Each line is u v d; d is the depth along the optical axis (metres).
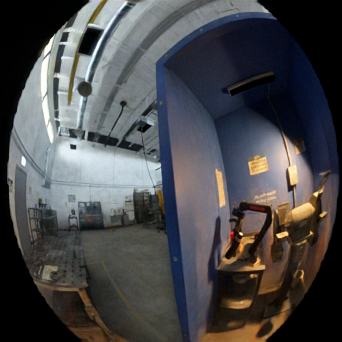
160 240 3.978
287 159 0.731
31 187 0.985
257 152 1.032
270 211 0.479
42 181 1.962
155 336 0.414
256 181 1.032
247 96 0.947
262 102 0.927
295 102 0.481
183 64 0.669
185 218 0.464
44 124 1.600
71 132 4.778
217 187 0.938
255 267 0.478
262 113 0.949
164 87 0.545
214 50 0.517
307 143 0.457
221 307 0.542
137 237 4.455
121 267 1.977
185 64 0.669
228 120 1.302
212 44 0.468
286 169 0.742
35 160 1.282
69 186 4.443
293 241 0.352
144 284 1.476
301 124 0.502
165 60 0.574
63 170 4.181
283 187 0.765
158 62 0.636
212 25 0.299
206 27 0.332
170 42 2.465
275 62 0.344
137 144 9.546
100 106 4.562
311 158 0.409
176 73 0.753
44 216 1.713
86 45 0.702
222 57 0.564
